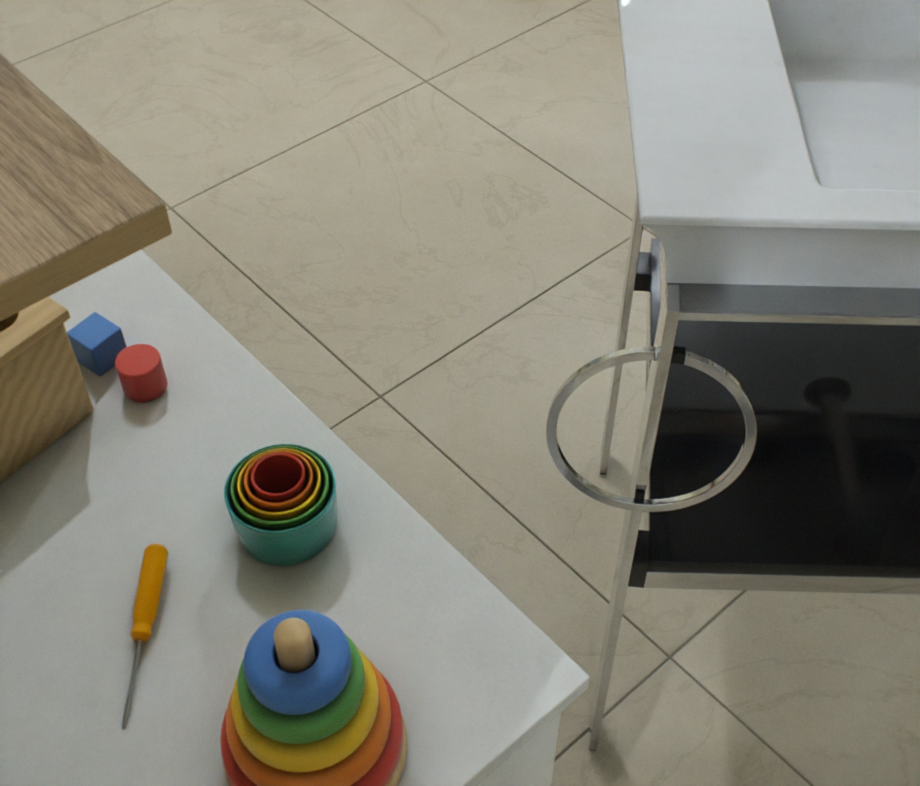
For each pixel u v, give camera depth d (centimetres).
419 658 86.2
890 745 147.8
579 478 106.1
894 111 106.4
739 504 120.3
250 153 225.5
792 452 124.8
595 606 160.6
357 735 73.4
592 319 196.9
